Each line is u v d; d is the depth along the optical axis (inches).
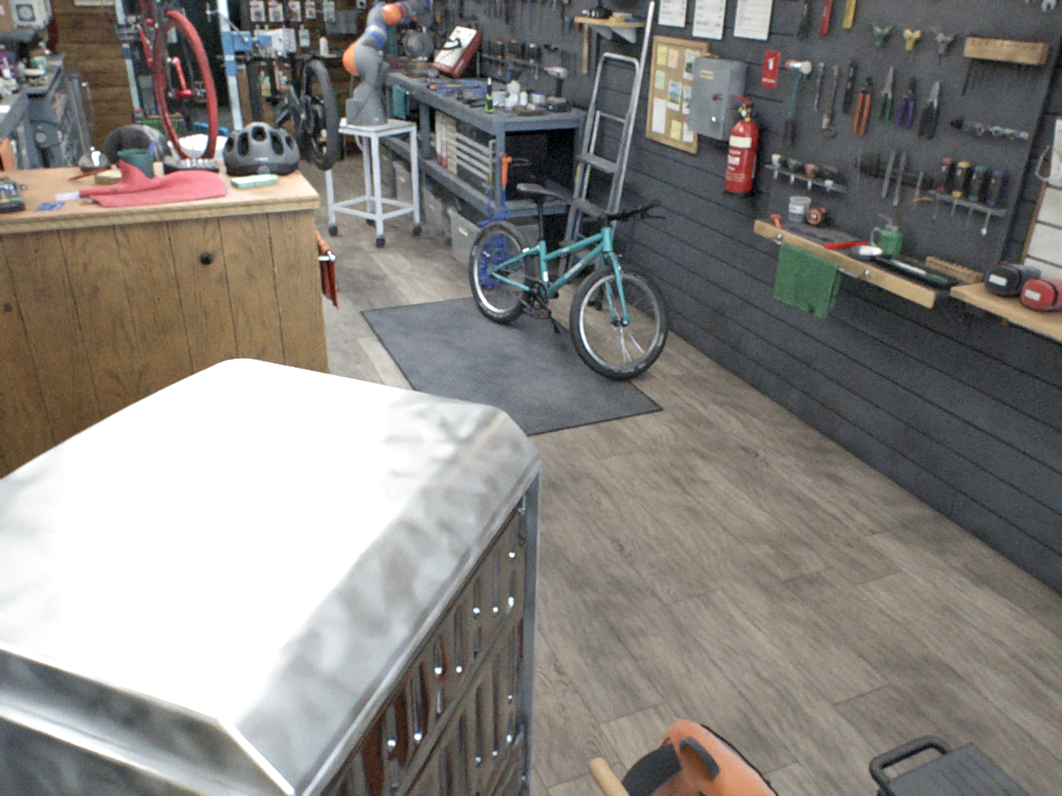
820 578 101.64
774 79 130.19
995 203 97.36
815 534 109.58
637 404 140.92
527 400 141.36
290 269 91.84
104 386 89.34
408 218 241.62
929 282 100.54
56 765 37.19
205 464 49.06
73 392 88.36
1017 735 81.18
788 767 77.39
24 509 44.73
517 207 185.85
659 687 85.71
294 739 34.09
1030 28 91.24
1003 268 89.48
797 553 105.92
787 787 75.49
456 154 208.56
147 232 84.68
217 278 89.22
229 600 38.69
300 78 171.69
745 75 136.14
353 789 39.58
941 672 88.32
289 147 97.12
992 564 104.72
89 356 87.48
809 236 118.59
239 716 33.09
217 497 46.08
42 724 36.79
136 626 37.07
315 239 91.54
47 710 36.58
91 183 91.24
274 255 90.54
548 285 162.81
